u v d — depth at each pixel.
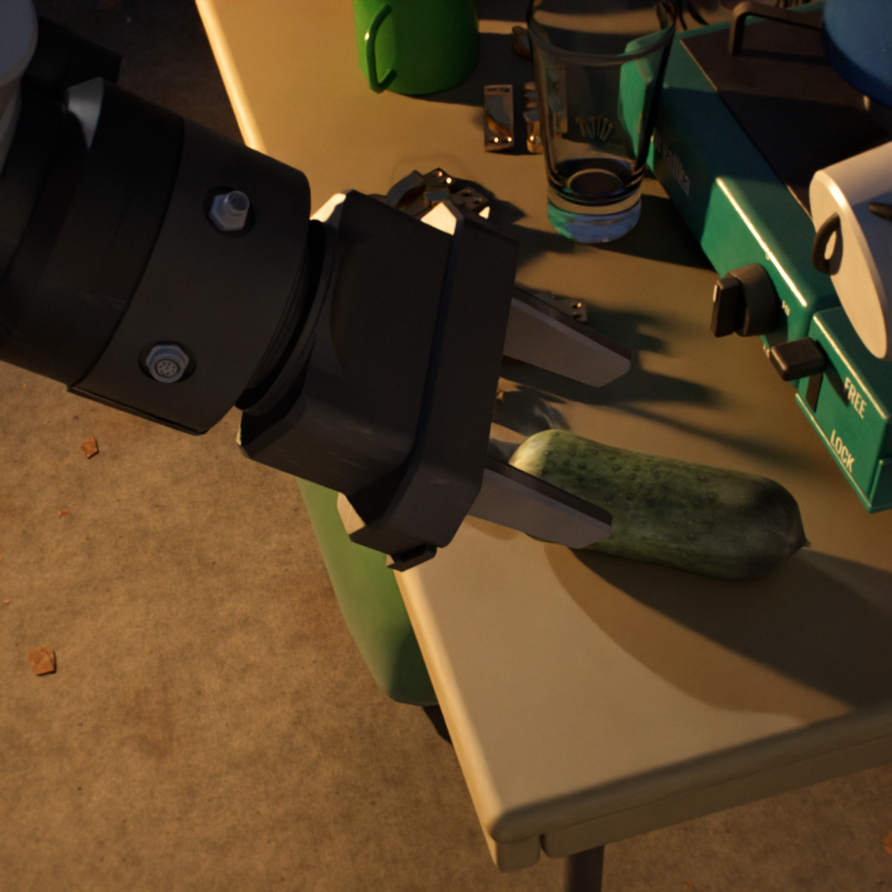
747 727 0.664
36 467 1.774
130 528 1.703
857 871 1.381
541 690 0.682
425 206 0.900
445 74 0.991
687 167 0.847
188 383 0.429
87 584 1.651
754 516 0.683
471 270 0.479
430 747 1.490
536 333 0.512
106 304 0.409
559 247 0.890
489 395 0.468
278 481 1.739
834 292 0.741
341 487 0.477
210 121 2.228
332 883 1.398
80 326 0.412
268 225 0.425
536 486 0.483
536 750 0.661
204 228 0.414
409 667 1.414
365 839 1.426
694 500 0.691
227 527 1.696
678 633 0.699
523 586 0.722
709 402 0.798
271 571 1.650
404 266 0.469
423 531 0.457
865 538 0.731
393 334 0.459
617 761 0.656
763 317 0.770
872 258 0.445
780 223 0.779
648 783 0.650
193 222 0.413
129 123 0.414
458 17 0.967
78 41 0.456
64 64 0.450
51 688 1.561
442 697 0.691
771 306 0.768
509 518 0.499
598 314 0.849
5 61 0.376
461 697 0.682
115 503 1.729
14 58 0.378
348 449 0.449
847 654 0.687
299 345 0.441
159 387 0.431
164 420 0.455
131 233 0.406
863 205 0.448
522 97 0.970
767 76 0.863
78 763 1.499
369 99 1.002
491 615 0.712
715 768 0.655
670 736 0.663
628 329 0.840
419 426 0.453
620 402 0.802
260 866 1.413
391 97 1.002
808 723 0.664
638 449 0.778
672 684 0.681
